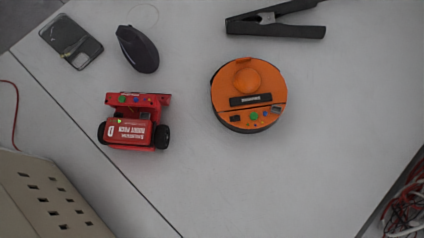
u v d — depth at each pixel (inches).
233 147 17.72
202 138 18.08
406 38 19.30
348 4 20.64
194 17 21.39
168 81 19.69
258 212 16.29
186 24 21.23
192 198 16.87
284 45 19.91
